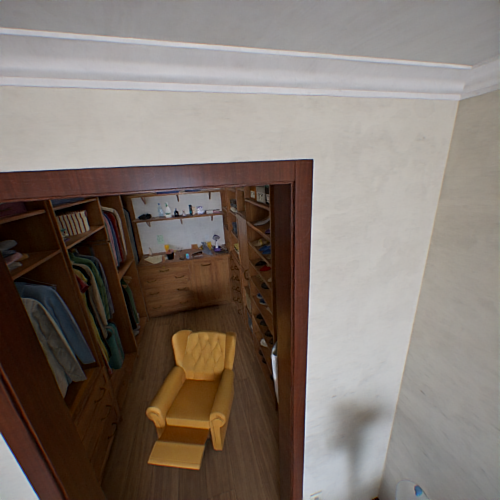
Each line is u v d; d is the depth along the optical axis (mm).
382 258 863
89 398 1571
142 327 3169
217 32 440
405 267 909
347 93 639
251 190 2029
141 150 554
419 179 800
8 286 671
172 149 571
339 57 556
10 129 480
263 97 591
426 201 838
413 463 1129
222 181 612
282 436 1169
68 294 1595
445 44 530
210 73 527
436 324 922
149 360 2715
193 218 3756
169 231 3716
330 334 908
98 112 511
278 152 643
